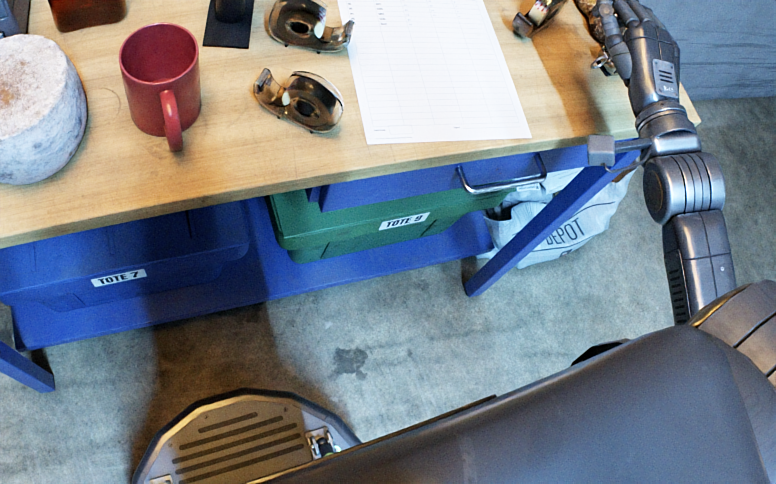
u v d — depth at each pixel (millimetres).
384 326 1580
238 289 1340
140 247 1044
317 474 140
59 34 658
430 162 712
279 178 648
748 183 2093
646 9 618
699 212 541
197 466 1126
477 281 1568
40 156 538
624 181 1648
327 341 1534
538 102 766
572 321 1701
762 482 154
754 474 154
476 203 1250
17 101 513
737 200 2042
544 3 761
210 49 691
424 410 1520
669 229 556
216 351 1465
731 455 154
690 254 530
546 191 1623
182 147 602
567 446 146
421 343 1584
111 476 1298
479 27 794
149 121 608
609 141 540
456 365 1581
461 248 1494
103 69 653
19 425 1286
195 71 579
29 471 1252
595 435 148
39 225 572
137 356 1417
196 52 571
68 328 1224
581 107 780
